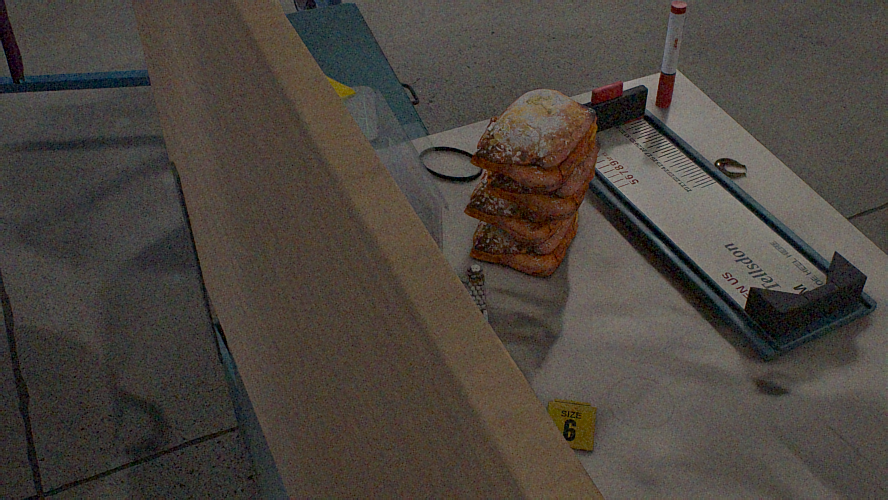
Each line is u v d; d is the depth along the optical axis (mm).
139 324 2172
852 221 2388
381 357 362
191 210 930
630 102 1174
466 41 2987
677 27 1164
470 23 3061
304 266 456
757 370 936
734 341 962
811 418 895
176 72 715
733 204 1084
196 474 1892
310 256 435
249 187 545
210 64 548
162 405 2011
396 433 376
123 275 2282
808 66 2870
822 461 862
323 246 402
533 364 944
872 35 2987
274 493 1266
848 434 882
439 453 324
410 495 385
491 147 954
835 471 855
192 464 1908
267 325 647
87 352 2115
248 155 516
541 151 935
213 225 783
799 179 1138
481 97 2776
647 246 1060
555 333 972
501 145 949
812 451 870
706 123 1217
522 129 946
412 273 312
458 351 289
